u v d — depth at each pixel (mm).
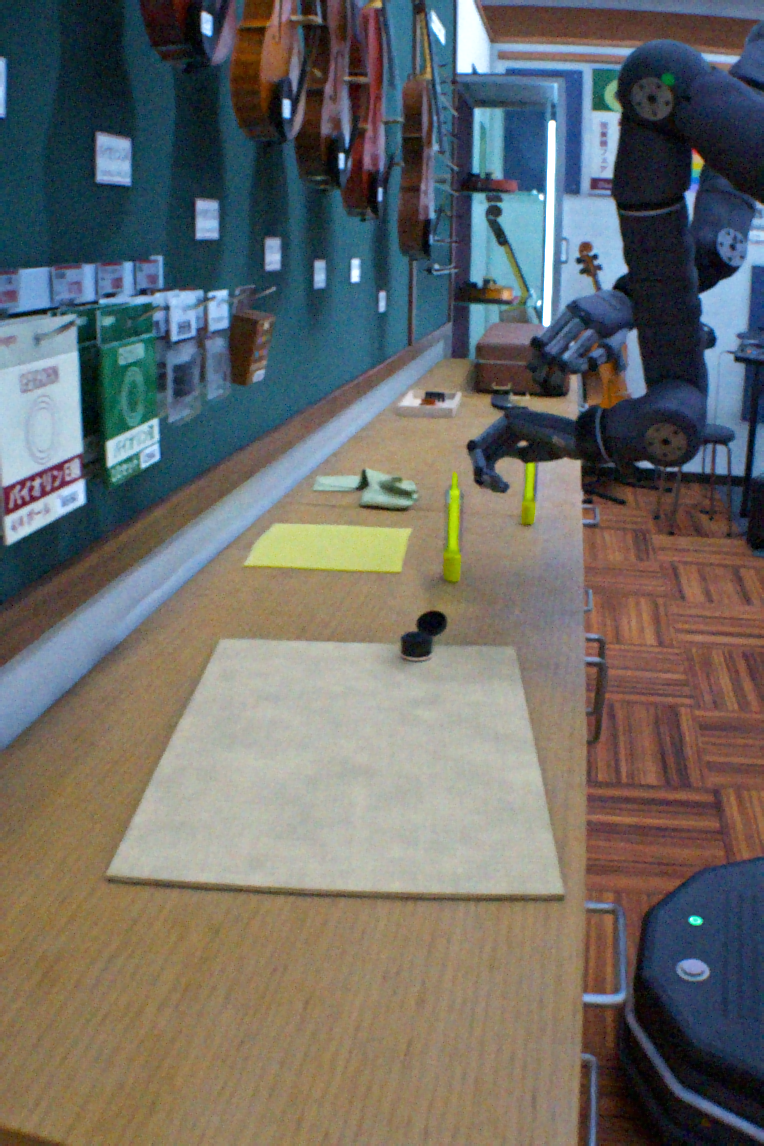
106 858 663
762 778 2355
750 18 7940
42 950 564
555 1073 482
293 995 541
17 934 576
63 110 768
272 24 995
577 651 1030
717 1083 1159
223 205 1179
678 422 1045
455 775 777
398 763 795
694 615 3438
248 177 1260
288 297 1499
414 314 2660
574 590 1210
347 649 1016
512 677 956
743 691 2840
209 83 1085
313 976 557
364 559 1311
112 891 627
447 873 652
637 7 8095
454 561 1225
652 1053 1281
